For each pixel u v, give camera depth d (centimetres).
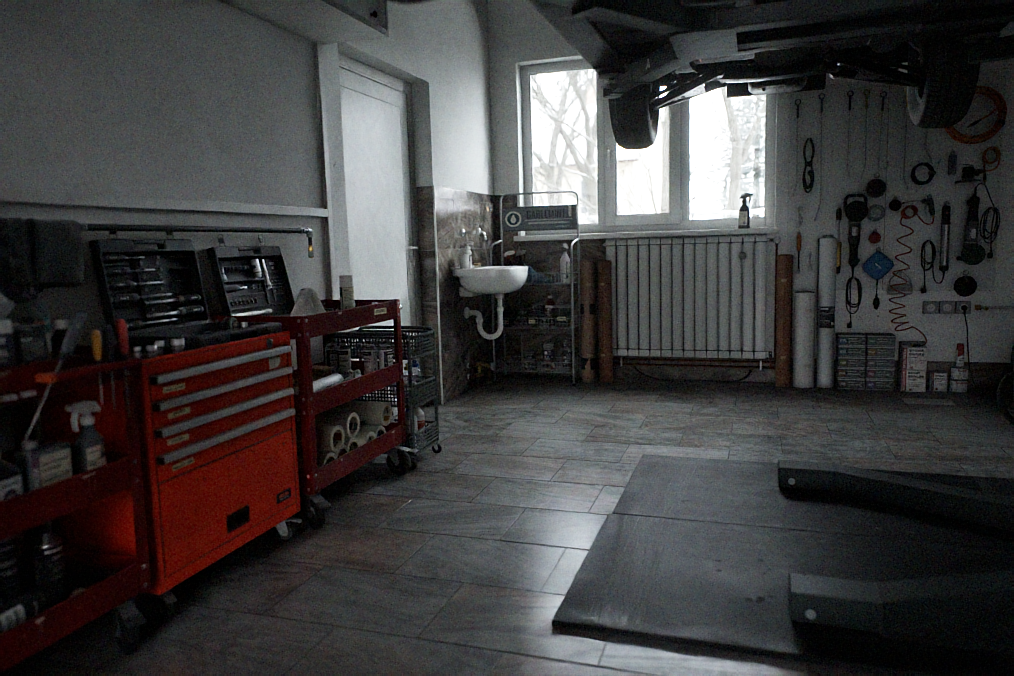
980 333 500.0
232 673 190.0
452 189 512.1
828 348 515.2
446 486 330.2
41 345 181.1
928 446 372.3
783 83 380.1
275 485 260.7
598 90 569.8
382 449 330.6
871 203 509.1
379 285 444.1
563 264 550.5
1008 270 490.8
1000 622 194.8
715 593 220.3
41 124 220.7
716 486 314.3
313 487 278.9
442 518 291.8
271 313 313.1
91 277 237.1
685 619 205.8
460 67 526.5
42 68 221.0
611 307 554.6
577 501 306.5
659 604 214.5
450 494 319.5
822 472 303.0
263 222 318.3
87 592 187.3
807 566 236.7
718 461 349.2
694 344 555.7
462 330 532.0
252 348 248.0
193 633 210.4
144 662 196.6
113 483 194.1
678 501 297.6
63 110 227.5
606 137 570.2
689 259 540.5
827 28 245.0
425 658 193.7
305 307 284.8
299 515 300.0
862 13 223.4
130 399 198.4
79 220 232.8
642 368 573.0
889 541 254.4
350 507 307.3
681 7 229.2
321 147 358.4
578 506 300.7
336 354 350.9
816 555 244.6
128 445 198.2
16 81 213.4
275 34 325.5
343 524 289.1
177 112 271.3
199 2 281.7
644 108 366.1
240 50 303.7
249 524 247.6
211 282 288.5
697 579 229.5
